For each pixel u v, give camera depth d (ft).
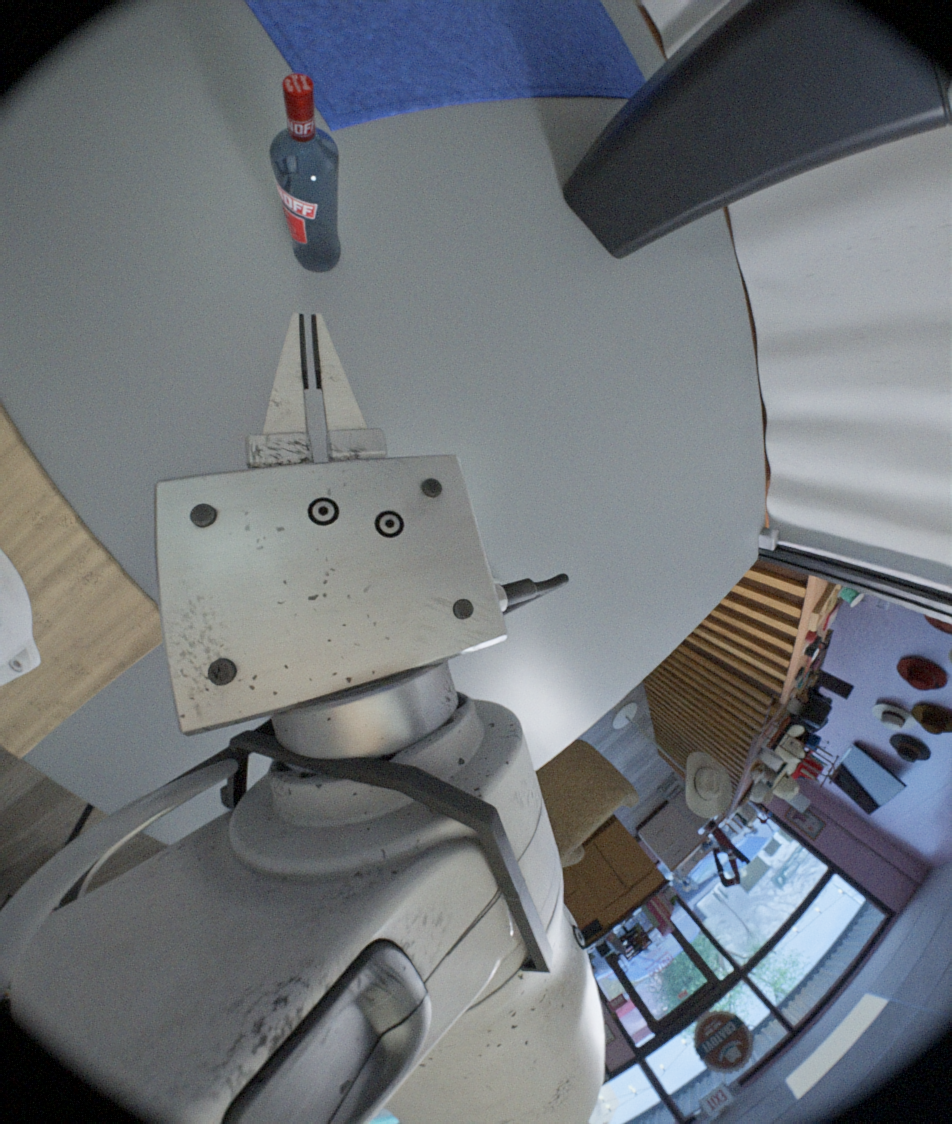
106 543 0.661
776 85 0.292
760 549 2.167
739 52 0.268
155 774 0.861
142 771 0.837
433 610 0.271
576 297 1.020
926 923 3.582
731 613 3.672
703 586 1.939
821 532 1.787
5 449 0.456
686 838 10.613
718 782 5.015
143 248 0.498
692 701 5.671
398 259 0.771
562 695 1.628
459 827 0.166
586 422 1.192
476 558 0.303
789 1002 6.866
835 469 1.529
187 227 0.527
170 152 0.427
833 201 0.776
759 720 4.027
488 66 0.605
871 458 1.294
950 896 3.481
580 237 0.951
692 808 5.015
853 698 7.150
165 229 0.505
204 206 0.524
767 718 4.263
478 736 0.265
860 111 0.237
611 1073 5.223
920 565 1.255
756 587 3.113
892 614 5.346
